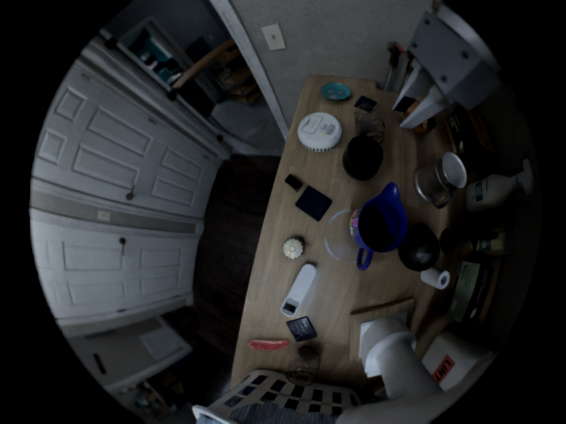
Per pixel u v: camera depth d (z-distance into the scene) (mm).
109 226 568
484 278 111
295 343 299
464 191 236
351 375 226
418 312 226
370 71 347
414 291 247
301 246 327
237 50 1031
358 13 140
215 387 1139
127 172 685
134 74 362
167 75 2109
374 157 312
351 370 232
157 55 1396
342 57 333
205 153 1464
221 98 2154
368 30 188
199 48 1143
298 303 288
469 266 166
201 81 1634
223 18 195
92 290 327
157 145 892
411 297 240
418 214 283
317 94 427
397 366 103
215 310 1421
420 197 280
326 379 241
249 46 336
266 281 355
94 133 319
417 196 290
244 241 1479
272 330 322
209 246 1589
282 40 309
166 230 1162
